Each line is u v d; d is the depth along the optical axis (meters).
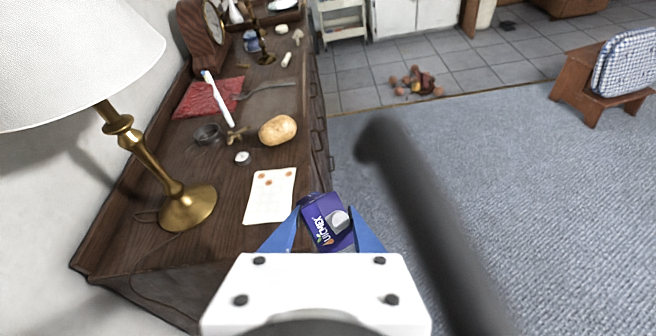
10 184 0.536
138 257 0.642
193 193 0.699
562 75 1.911
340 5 2.701
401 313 0.111
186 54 1.244
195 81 1.160
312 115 1.186
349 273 0.137
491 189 1.627
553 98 2.028
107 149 0.762
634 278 1.234
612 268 1.272
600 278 1.252
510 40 2.663
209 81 0.806
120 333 0.713
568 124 1.873
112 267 0.634
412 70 2.477
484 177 1.688
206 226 0.673
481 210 1.548
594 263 1.296
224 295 0.120
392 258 0.150
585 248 1.344
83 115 0.708
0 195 0.518
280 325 0.079
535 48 2.518
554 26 2.721
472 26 2.701
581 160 1.673
